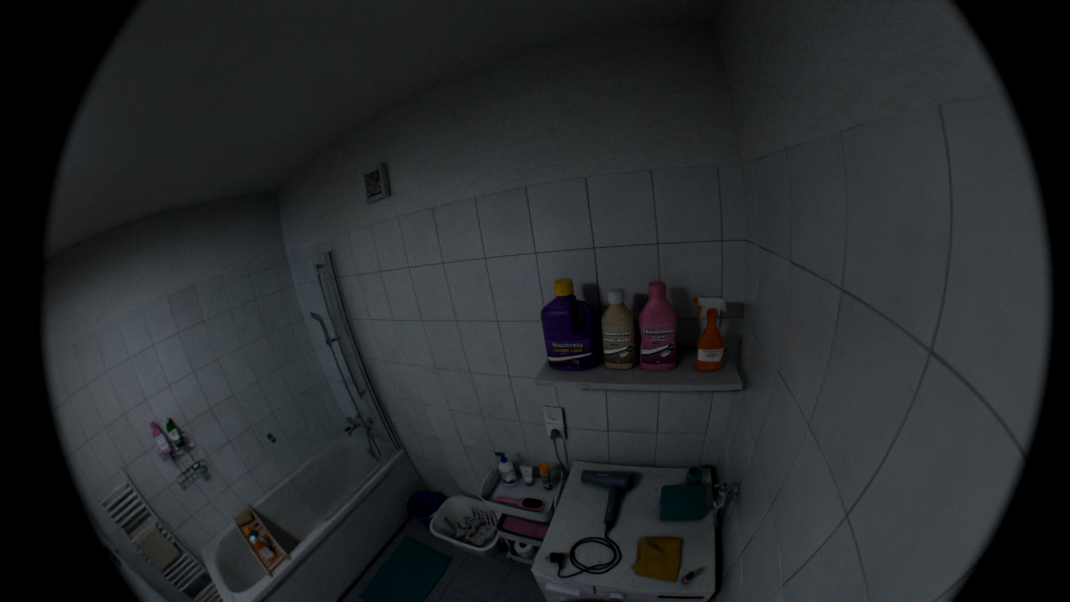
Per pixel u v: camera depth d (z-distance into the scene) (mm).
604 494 1015
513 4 523
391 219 1187
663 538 755
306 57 465
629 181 843
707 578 577
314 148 1118
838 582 140
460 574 1297
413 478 1812
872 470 178
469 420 1425
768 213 573
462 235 1092
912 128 107
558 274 1017
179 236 854
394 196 1151
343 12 370
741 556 513
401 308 1331
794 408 442
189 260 937
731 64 572
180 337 869
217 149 622
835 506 228
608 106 789
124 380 437
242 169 921
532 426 1290
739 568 492
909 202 143
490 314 1163
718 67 633
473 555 1440
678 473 1034
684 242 847
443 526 1538
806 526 283
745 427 742
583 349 901
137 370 544
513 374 1223
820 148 302
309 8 302
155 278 709
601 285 978
